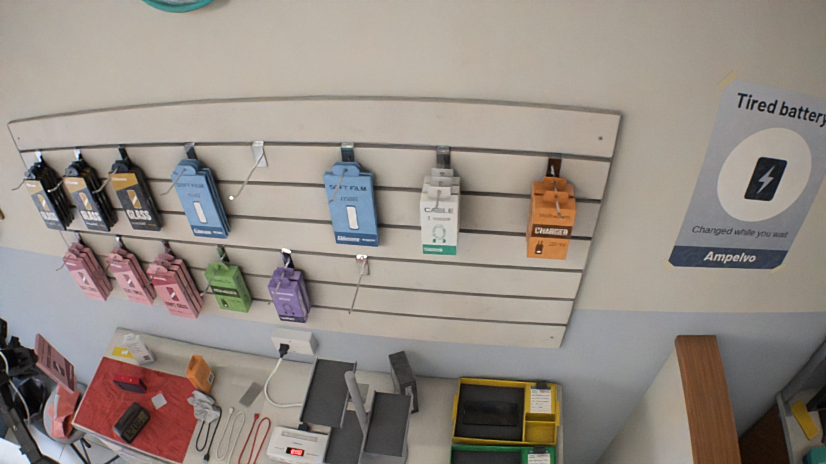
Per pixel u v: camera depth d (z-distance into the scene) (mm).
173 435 1305
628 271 1084
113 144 999
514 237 1030
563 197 852
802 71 682
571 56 766
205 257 1208
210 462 1251
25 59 848
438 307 1217
